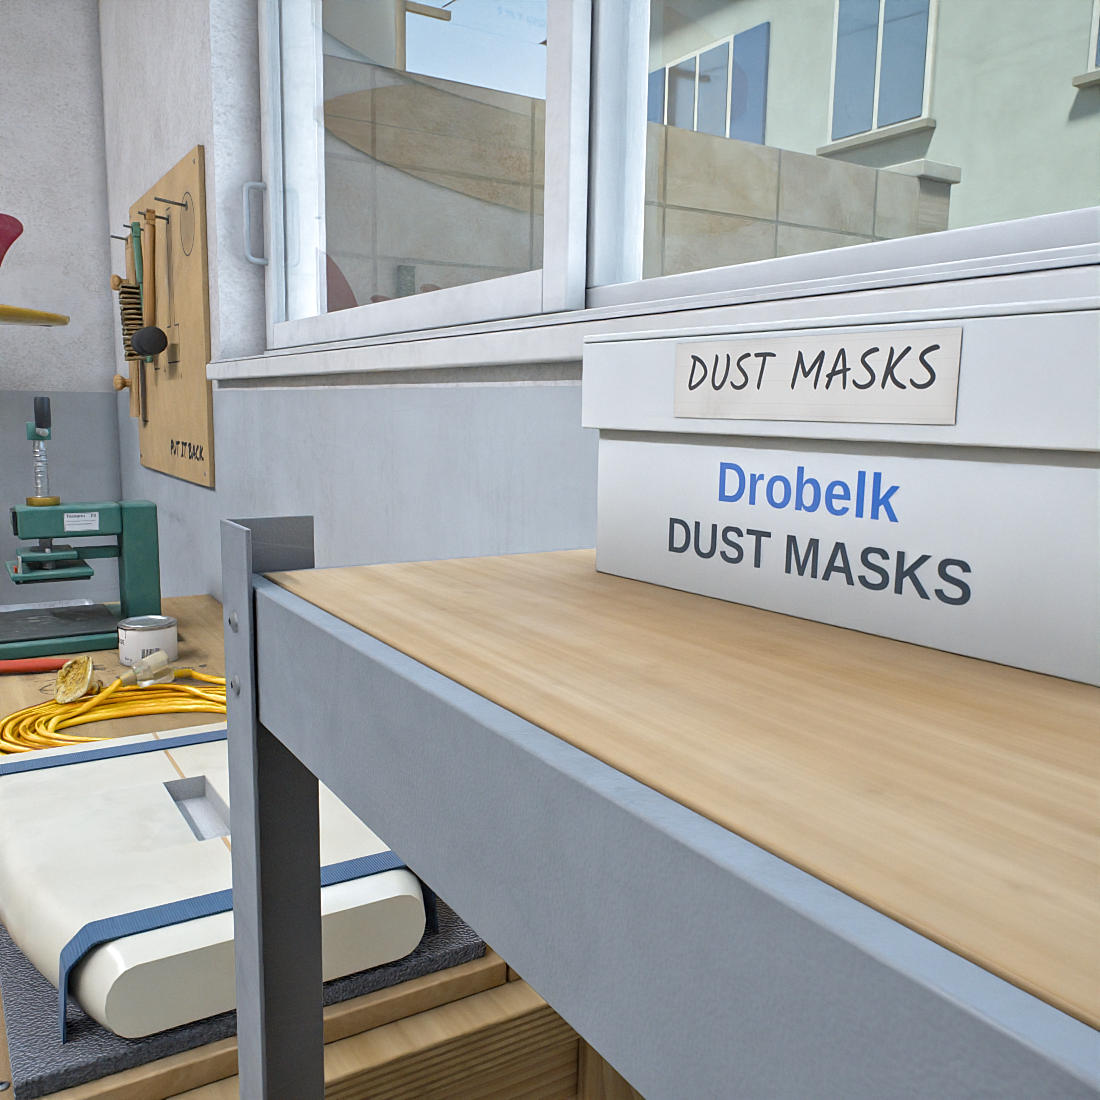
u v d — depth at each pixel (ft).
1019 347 0.779
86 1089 1.728
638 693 0.730
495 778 0.659
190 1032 1.832
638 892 0.528
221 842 2.215
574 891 0.583
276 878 1.313
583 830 0.570
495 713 0.688
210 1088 1.821
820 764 0.590
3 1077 1.755
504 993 2.129
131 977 1.760
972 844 0.484
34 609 5.474
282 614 1.050
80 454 9.015
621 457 1.205
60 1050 1.770
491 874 0.674
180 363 6.577
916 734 0.648
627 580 1.204
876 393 0.887
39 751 2.765
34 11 8.367
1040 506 0.790
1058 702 0.724
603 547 1.247
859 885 0.440
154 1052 1.800
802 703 0.712
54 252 8.688
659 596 1.105
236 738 1.217
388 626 0.936
